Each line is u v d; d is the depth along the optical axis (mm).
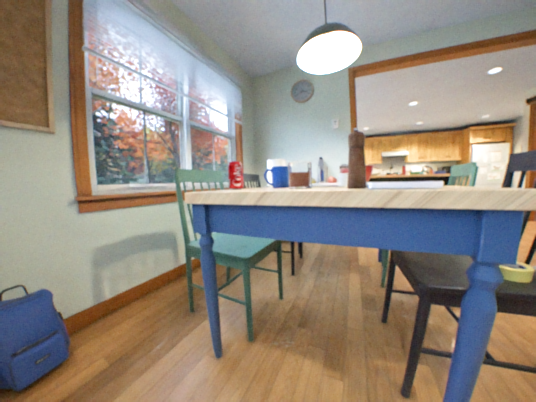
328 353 746
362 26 1622
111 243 1045
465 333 353
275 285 1358
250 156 2598
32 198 728
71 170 860
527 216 542
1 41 598
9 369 510
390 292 863
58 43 766
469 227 342
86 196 894
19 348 563
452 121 4267
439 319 865
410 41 1697
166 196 1390
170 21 1245
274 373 669
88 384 597
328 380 626
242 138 2244
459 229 351
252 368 694
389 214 413
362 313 984
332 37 1051
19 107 666
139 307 1087
